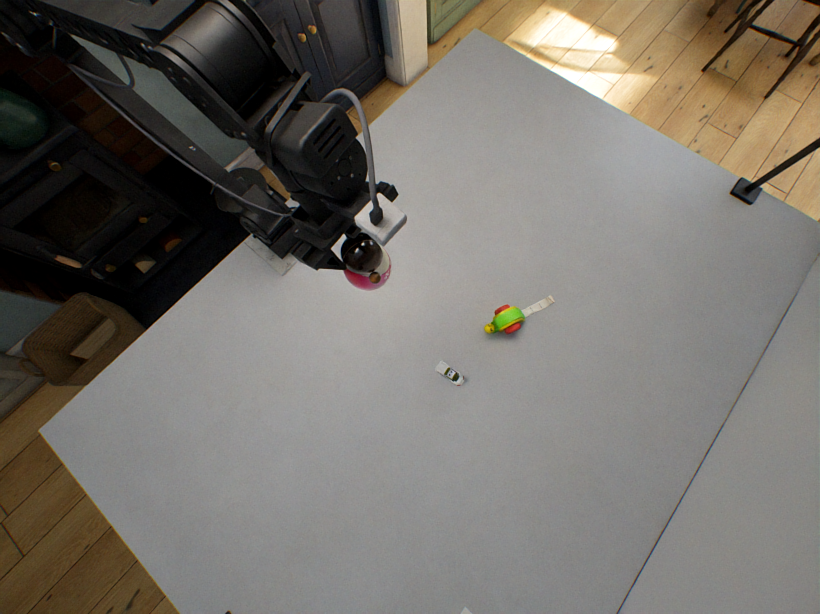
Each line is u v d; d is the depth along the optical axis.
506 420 0.733
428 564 0.659
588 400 0.742
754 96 1.966
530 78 1.013
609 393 0.746
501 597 0.642
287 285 0.834
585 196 0.892
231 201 1.512
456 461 0.712
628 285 0.818
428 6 1.927
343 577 0.656
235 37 0.243
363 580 0.654
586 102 0.982
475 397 0.749
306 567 0.661
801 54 1.754
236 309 0.818
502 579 0.650
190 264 1.709
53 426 0.747
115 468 0.720
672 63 2.051
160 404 0.757
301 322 0.806
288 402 0.753
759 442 0.622
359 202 0.314
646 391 0.746
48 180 1.115
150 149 1.807
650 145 0.935
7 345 1.462
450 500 0.691
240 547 0.673
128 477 0.714
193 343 0.796
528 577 0.650
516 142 0.946
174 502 0.699
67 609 1.304
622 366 0.762
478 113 0.978
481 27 2.168
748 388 0.732
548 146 0.940
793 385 0.643
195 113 1.467
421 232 0.870
